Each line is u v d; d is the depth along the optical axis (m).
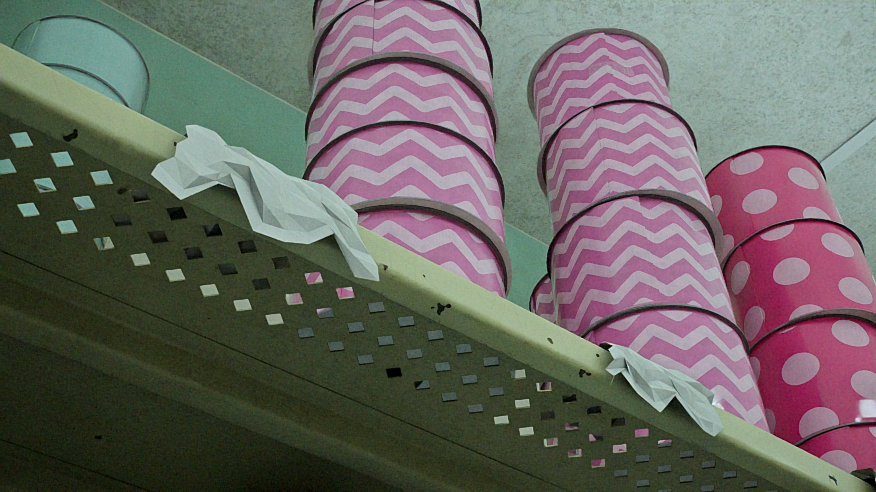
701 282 0.734
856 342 0.858
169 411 0.600
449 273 0.525
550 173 0.865
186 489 0.653
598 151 0.819
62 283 0.528
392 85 0.664
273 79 1.569
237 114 1.508
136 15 1.490
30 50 0.855
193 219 0.502
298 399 0.591
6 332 0.525
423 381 0.589
